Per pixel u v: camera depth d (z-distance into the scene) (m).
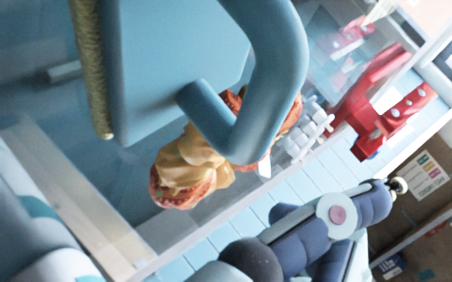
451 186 2.874
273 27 0.117
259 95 0.132
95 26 0.130
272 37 0.117
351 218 0.145
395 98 2.505
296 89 0.130
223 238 1.637
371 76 0.498
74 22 0.129
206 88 0.181
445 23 0.604
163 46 0.146
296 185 1.903
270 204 1.798
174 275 1.494
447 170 2.848
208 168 0.256
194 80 0.180
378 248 3.455
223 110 0.179
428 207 3.039
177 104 0.182
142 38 0.134
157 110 0.178
